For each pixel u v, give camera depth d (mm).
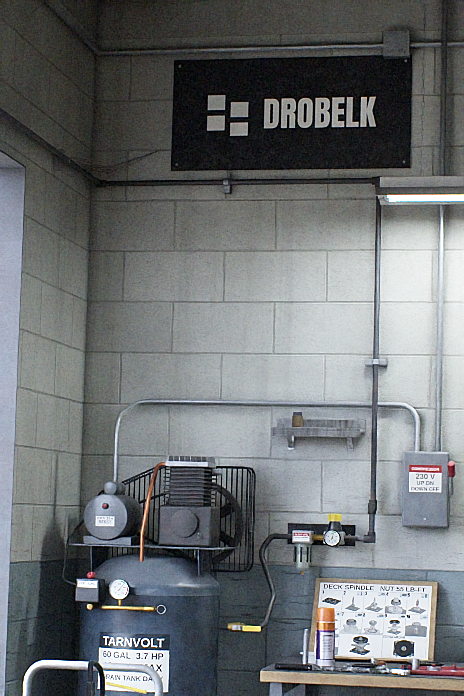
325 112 6674
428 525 6335
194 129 6769
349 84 6667
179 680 6019
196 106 6777
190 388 6670
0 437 5905
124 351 6736
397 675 5778
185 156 6764
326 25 6713
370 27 6678
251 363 6634
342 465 6525
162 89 6817
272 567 6537
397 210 6586
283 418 6588
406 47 6603
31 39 6057
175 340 6701
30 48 6046
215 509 6228
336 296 6597
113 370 6737
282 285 6642
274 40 6749
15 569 5929
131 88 6842
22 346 5985
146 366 6713
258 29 6764
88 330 6773
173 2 6843
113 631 6033
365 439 6519
